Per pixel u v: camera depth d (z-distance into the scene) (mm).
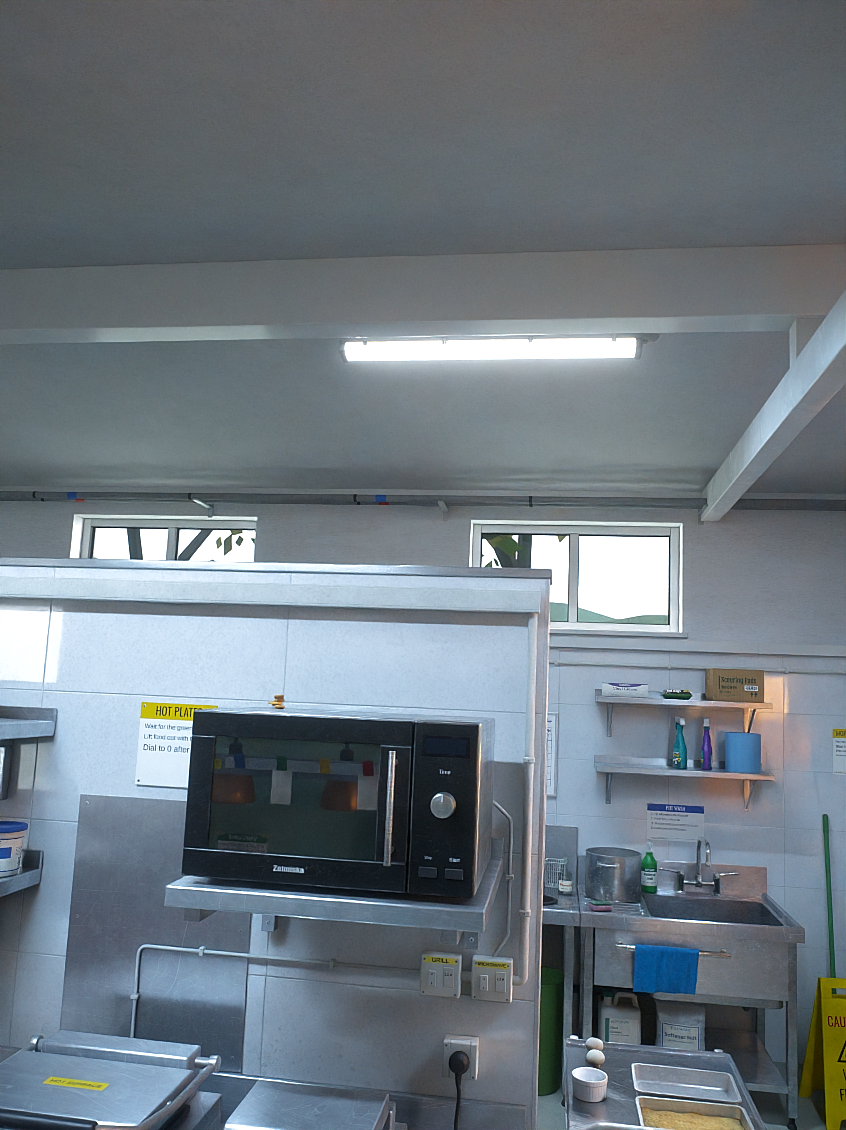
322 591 2030
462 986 1910
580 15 1665
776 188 2537
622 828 4845
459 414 4404
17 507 5648
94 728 2112
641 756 4884
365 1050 1920
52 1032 2024
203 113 2102
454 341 3737
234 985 1975
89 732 2112
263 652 2079
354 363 4033
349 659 2047
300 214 2822
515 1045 1878
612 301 3131
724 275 3086
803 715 4792
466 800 1489
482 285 3209
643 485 5013
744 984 3969
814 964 4612
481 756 1547
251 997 1971
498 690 1988
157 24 1713
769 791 4763
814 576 4890
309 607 2078
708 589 4962
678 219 2820
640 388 4060
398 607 2001
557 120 2118
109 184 2573
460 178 2498
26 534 5612
